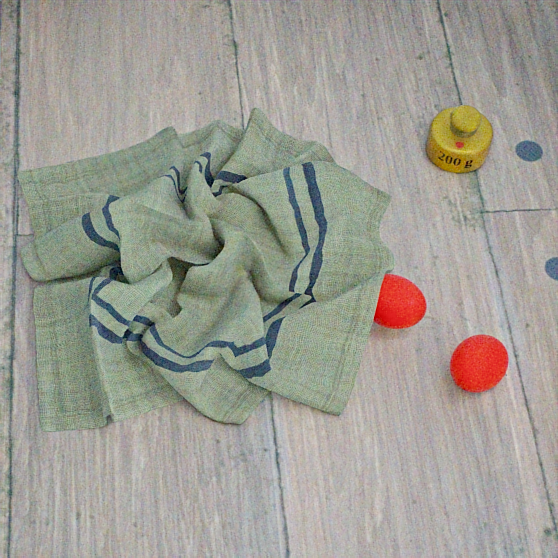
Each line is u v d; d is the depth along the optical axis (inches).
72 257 24.95
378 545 22.76
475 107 28.19
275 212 25.78
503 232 26.40
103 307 23.79
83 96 28.34
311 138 27.71
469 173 27.22
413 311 24.04
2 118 27.99
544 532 22.90
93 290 23.60
